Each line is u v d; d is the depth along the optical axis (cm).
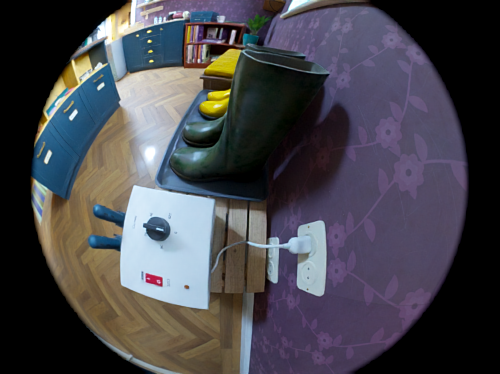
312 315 13.6
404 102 5.7
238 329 42.2
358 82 12.1
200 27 83.3
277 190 41.8
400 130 7.3
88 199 45.4
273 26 79.2
